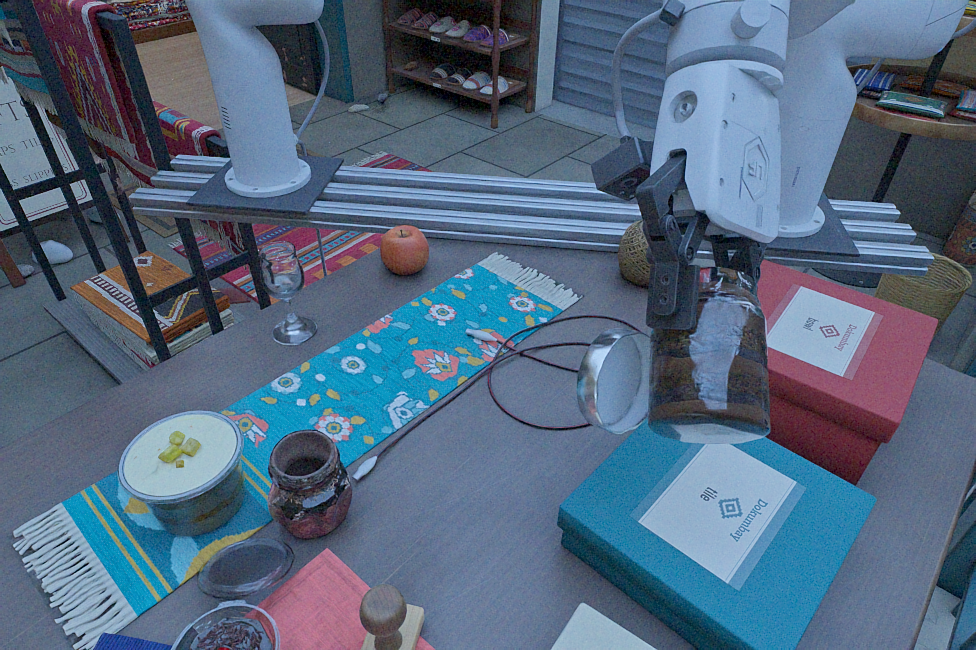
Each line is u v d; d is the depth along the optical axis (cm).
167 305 168.5
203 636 45.5
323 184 97.4
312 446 54.0
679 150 40.3
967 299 217.2
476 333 74.2
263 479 59.0
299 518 51.7
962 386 69.8
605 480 52.9
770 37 39.9
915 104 183.9
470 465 60.8
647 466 54.1
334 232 246.1
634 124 334.3
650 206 37.9
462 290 82.1
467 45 313.6
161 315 165.4
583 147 311.1
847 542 48.7
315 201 94.5
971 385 70.0
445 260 88.2
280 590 50.8
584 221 90.7
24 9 97.1
